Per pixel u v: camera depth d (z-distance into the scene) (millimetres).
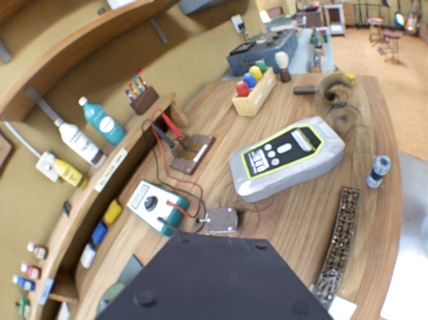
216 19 692
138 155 528
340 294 125
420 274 125
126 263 275
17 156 206
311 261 173
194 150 410
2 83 133
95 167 349
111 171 330
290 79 453
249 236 236
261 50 550
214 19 681
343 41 2351
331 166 229
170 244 71
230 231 243
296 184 257
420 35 1312
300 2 2433
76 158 356
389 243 128
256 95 404
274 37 587
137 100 409
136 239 319
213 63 744
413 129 835
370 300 97
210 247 75
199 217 296
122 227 363
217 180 336
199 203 313
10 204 183
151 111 412
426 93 871
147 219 297
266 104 431
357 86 326
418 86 978
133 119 452
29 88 143
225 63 816
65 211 289
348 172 223
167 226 274
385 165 157
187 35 584
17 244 181
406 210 237
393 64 1376
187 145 424
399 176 167
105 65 372
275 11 3559
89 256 316
